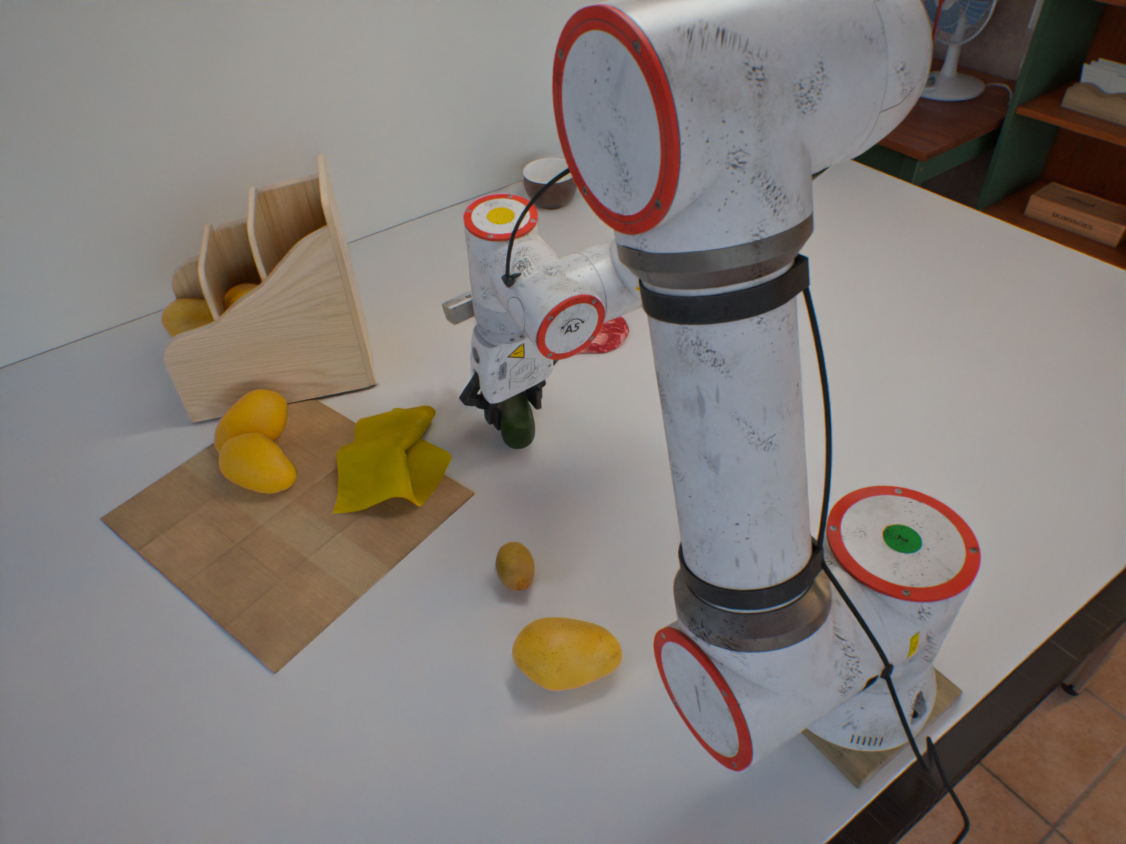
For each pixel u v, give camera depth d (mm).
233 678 835
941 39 2262
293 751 773
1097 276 1294
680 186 395
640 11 380
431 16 1365
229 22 1193
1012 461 1005
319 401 1163
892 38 420
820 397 1112
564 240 1468
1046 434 1036
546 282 788
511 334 952
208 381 1096
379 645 855
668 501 985
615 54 391
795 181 422
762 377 472
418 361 1221
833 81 409
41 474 1079
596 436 1078
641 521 964
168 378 1222
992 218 1446
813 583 567
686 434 505
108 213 1236
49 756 783
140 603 913
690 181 397
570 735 771
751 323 456
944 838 1511
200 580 927
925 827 1527
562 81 445
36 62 1085
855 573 620
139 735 794
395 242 1495
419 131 1465
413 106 1432
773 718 570
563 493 1004
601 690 804
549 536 954
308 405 1151
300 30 1256
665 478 1014
